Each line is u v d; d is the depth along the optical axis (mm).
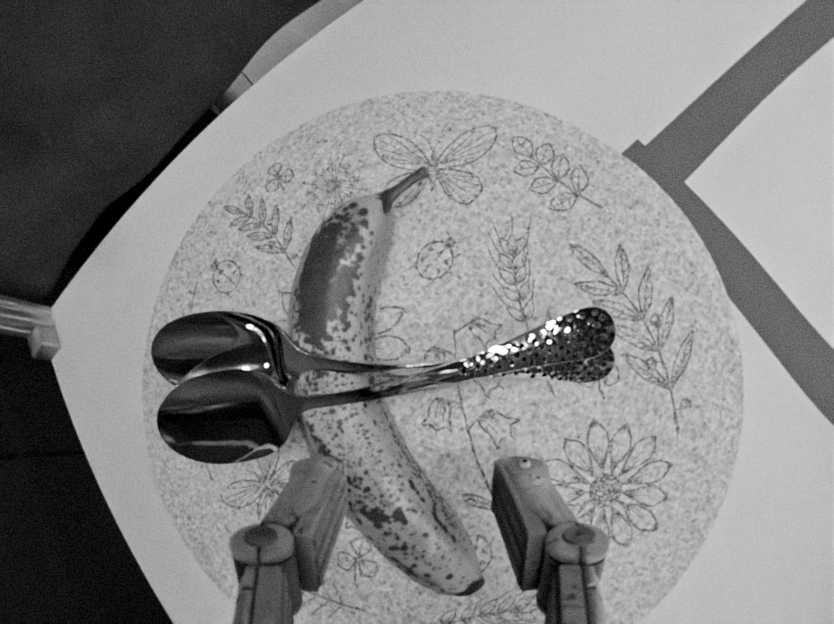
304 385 173
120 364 255
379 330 208
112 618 528
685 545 159
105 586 554
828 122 180
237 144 264
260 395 173
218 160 265
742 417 164
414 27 251
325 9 1324
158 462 224
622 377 179
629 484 169
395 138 226
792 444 160
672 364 174
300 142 240
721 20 205
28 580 477
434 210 213
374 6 263
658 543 160
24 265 258
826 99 183
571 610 54
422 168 197
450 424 192
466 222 208
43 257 269
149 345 239
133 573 615
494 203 206
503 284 198
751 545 156
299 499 88
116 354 257
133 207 278
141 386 247
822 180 176
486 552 177
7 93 179
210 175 264
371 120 231
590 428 178
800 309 170
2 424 579
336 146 233
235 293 230
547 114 209
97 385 257
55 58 181
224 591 200
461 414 192
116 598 555
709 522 158
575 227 195
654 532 162
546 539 74
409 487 162
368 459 163
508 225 203
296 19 1346
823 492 152
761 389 169
